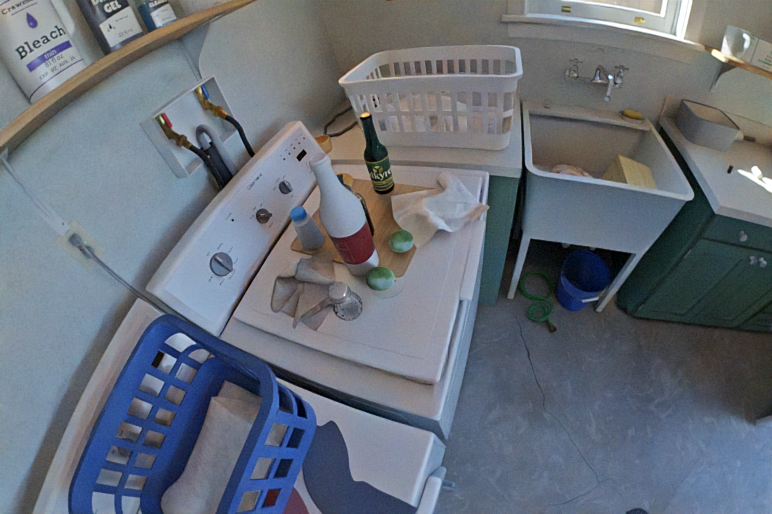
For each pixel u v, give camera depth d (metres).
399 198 0.736
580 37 0.851
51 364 0.369
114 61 0.299
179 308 0.544
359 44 1.189
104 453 0.297
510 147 0.891
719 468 0.679
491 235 1.114
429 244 0.659
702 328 1.122
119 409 0.343
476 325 1.478
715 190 0.620
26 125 0.201
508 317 1.469
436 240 0.662
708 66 0.670
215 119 0.754
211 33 0.645
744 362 0.913
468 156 0.891
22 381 0.296
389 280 0.573
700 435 0.815
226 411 0.472
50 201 0.364
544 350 1.316
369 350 0.525
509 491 0.950
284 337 0.576
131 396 0.369
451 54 0.976
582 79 0.940
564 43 0.907
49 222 0.365
